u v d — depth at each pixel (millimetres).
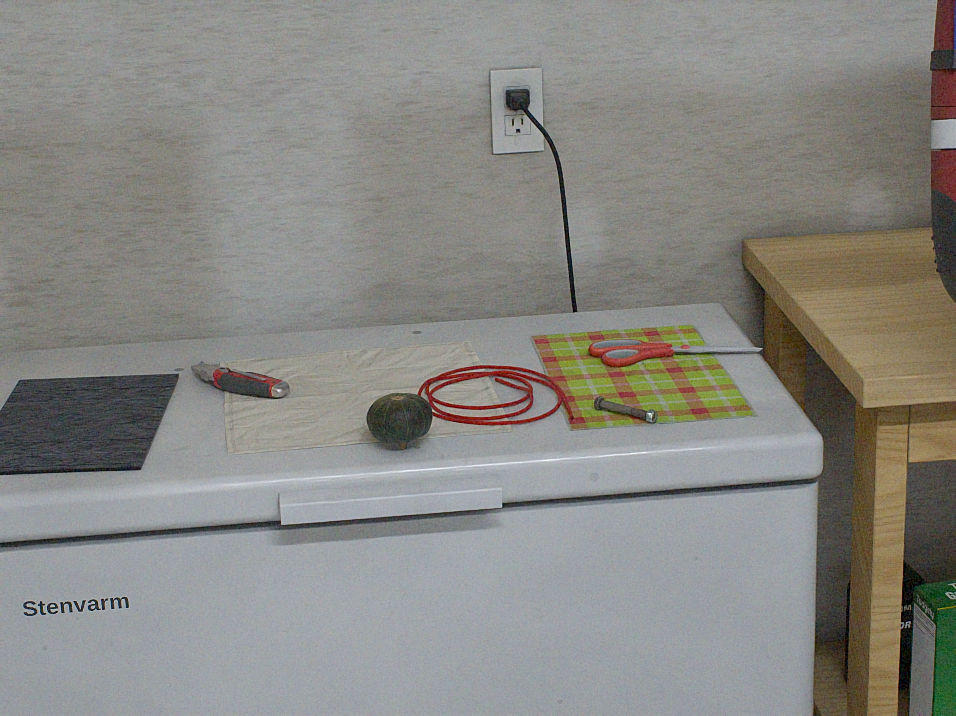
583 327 2616
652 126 2731
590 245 2777
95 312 2728
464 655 2281
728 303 2828
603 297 2804
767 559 2284
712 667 2322
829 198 2794
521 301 2792
